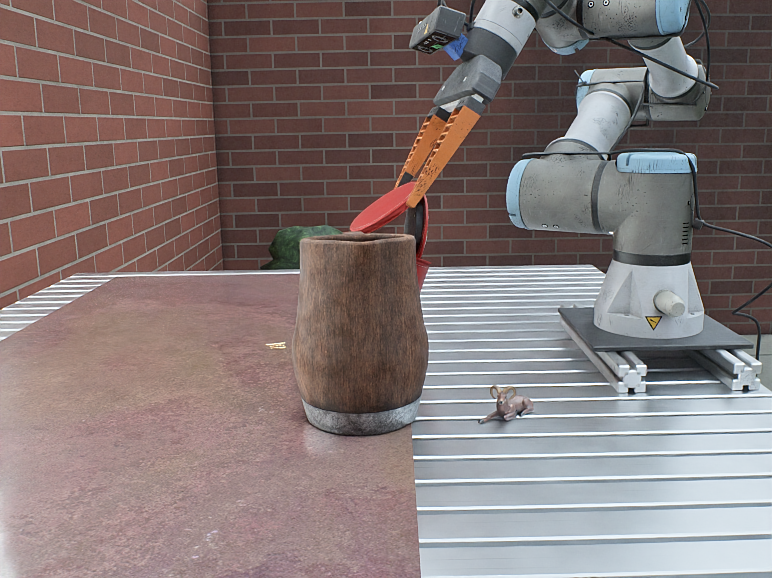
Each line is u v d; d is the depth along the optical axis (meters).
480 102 0.773
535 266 1.485
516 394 0.741
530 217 0.932
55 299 1.265
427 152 0.900
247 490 0.583
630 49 0.869
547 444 0.661
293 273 1.449
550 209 0.909
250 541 0.510
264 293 1.279
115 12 2.240
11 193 1.599
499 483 0.598
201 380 0.841
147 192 2.532
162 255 2.693
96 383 0.836
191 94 3.130
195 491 0.582
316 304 0.665
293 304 1.196
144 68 2.513
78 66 1.963
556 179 0.902
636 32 0.855
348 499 0.567
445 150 0.786
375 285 0.651
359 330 0.652
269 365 0.891
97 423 0.721
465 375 0.857
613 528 0.520
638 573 0.468
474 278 1.379
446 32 0.776
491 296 1.233
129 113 2.360
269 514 0.546
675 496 0.563
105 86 2.156
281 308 1.171
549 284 1.317
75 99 1.942
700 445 0.651
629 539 0.511
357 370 0.657
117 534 0.520
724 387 0.792
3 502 0.566
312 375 0.674
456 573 0.472
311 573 0.472
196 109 3.212
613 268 0.888
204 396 0.791
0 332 1.060
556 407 0.747
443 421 0.717
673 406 0.742
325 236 0.729
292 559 0.488
